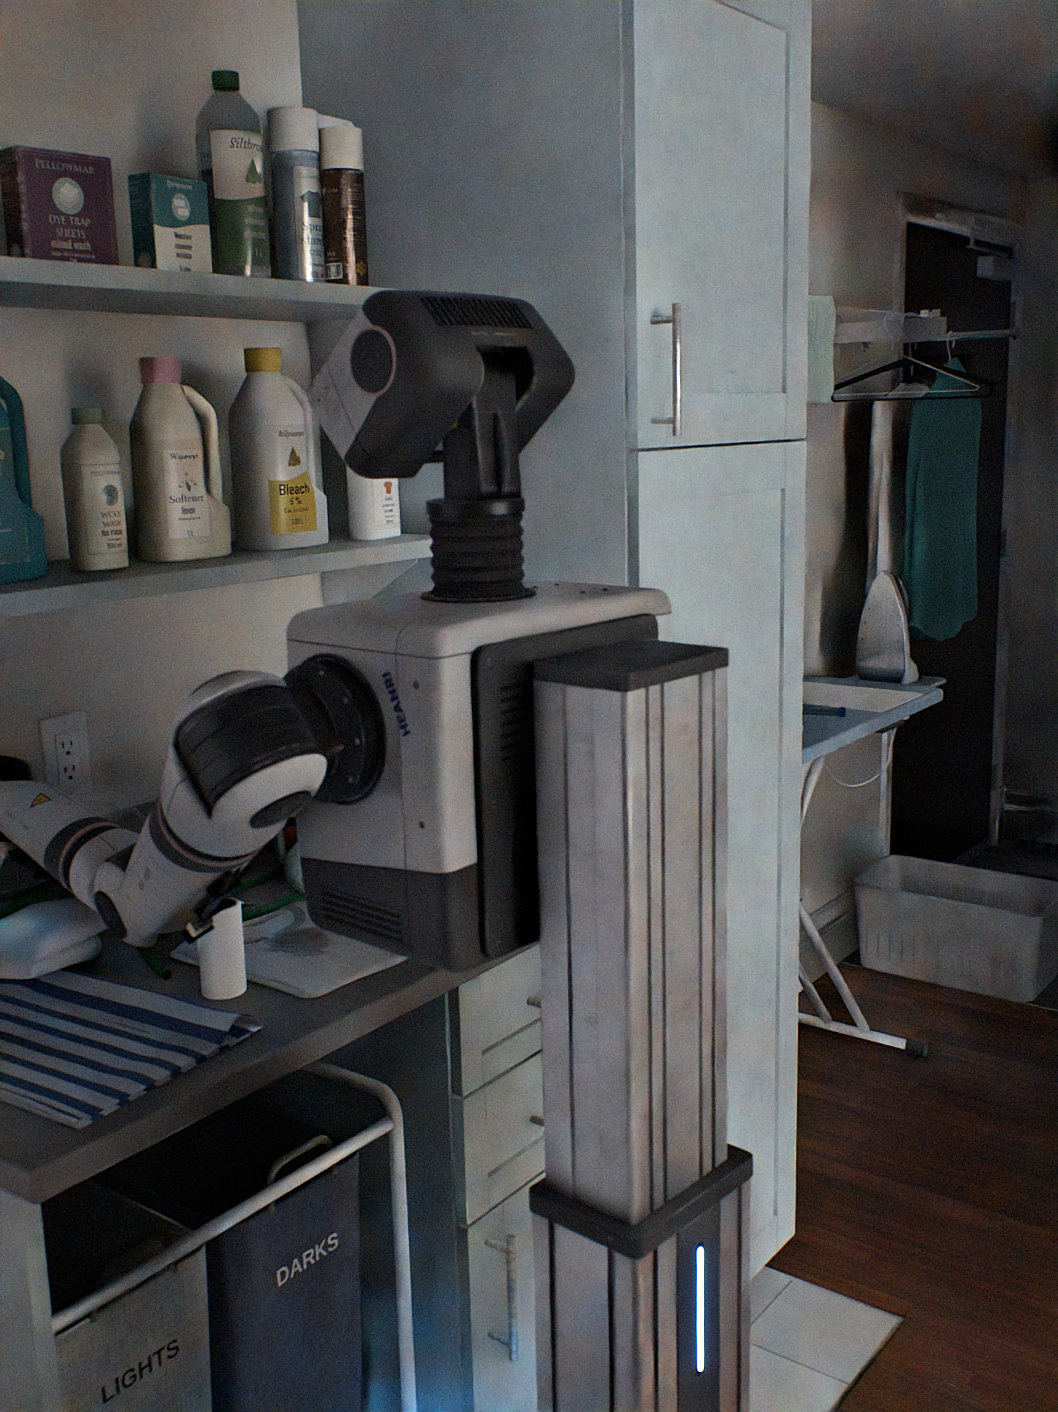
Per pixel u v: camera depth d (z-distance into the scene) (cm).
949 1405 219.2
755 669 218.0
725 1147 115.9
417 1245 176.4
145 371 172.7
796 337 216.3
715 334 198.2
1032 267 464.4
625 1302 106.9
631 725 99.7
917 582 353.1
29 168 156.7
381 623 104.6
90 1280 137.8
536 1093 181.1
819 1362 229.8
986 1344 233.3
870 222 368.5
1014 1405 218.9
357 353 106.9
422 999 156.1
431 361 104.1
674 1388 111.4
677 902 106.6
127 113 184.3
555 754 104.3
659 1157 108.7
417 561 209.9
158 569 167.1
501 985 171.3
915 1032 350.4
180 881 113.9
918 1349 232.5
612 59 176.0
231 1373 157.9
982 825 489.7
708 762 107.6
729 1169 114.4
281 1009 148.5
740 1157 116.1
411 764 103.4
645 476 185.8
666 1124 109.0
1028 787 495.5
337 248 191.7
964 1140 298.3
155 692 197.3
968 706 466.3
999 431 463.9
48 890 161.4
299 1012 147.6
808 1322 239.9
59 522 182.2
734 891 219.8
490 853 105.3
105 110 181.6
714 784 108.7
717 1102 114.2
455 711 101.9
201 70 193.1
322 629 108.0
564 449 190.5
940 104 343.6
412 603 112.6
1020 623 487.2
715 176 194.0
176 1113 129.1
